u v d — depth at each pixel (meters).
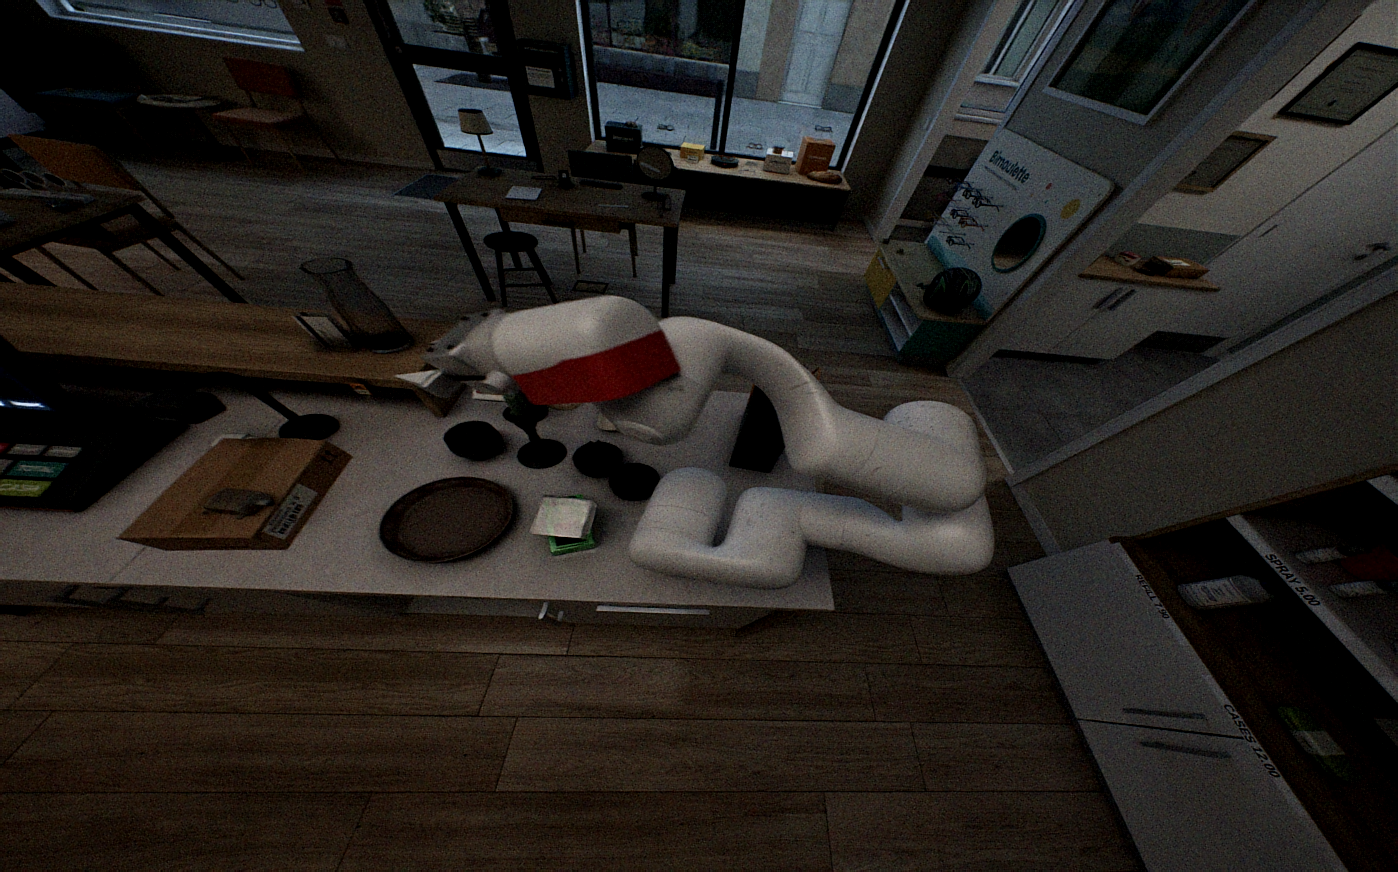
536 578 0.704
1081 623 1.350
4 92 3.218
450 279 2.850
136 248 2.691
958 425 0.381
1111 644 1.253
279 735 1.162
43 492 0.679
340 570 0.678
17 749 1.088
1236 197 2.229
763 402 0.973
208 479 0.684
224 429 0.838
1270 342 1.216
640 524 0.501
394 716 1.218
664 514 0.491
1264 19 1.331
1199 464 1.356
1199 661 1.042
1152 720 1.128
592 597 0.693
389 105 3.727
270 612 1.258
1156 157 1.595
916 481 0.341
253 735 1.156
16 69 3.311
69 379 0.880
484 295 2.763
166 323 0.812
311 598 0.977
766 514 0.483
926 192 4.299
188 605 1.138
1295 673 1.040
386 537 0.704
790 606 0.719
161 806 1.046
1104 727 1.244
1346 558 0.956
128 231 2.063
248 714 1.185
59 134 3.567
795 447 0.361
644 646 1.419
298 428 0.832
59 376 0.883
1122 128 1.757
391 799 1.100
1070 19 2.084
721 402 1.056
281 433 0.831
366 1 3.162
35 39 3.271
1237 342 3.154
